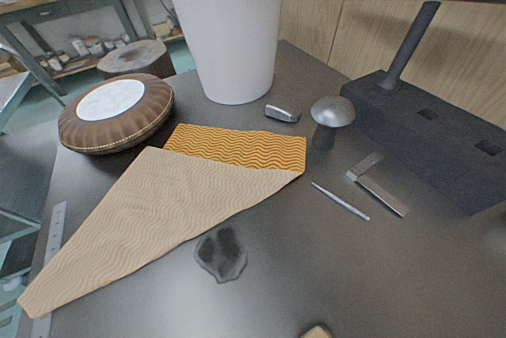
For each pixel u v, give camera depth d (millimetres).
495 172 244
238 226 302
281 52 636
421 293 229
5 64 2238
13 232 792
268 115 443
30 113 2360
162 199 345
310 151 375
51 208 364
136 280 272
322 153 369
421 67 359
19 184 951
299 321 226
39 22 1997
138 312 249
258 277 258
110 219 333
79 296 264
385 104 341
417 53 357
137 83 488
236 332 227
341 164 349
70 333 244
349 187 321
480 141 276
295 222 296
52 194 384
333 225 287
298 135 404
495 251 245
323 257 263
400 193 305
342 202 298
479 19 276
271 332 223
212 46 378
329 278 248
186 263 278
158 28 2755
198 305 247
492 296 220
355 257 259
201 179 362
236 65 406
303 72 548
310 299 237
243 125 442
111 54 1015
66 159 441
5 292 1145
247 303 242
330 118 303
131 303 256
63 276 284
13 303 1098
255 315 234
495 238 254
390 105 338
